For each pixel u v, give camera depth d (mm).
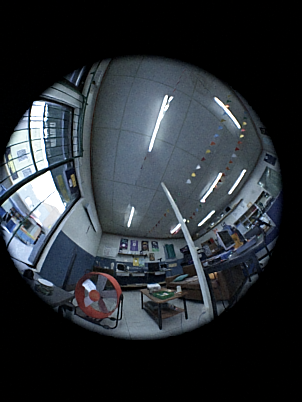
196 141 1233
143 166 1651
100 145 1308
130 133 1209
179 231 3791
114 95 691
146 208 2499
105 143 1294
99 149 1358
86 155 1230
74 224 1223
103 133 1161
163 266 2621
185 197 2232
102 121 1005
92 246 2224
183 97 673
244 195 1761
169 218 2910
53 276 412
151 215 2740
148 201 2307
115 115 962
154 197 2215
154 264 2704
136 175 1785
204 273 408
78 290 437
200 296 446
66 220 984
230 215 2349
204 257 2980
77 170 1139
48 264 424
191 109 813
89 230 1983
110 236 3507
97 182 1859
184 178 1830
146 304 612
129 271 2248
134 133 1212
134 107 885
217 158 1399
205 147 1283
